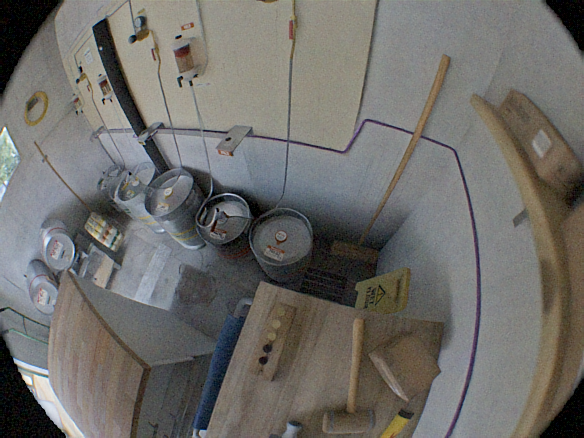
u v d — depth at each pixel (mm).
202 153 1112
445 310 461
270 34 462
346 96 597
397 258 1042
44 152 623
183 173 1270
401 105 571
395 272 904
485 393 161
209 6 370
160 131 941
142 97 770
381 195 977
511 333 189
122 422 174
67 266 847
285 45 490
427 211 801
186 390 615
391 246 1212
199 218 1282
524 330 158
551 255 71
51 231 691
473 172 479
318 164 940
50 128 611
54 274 807
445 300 482
